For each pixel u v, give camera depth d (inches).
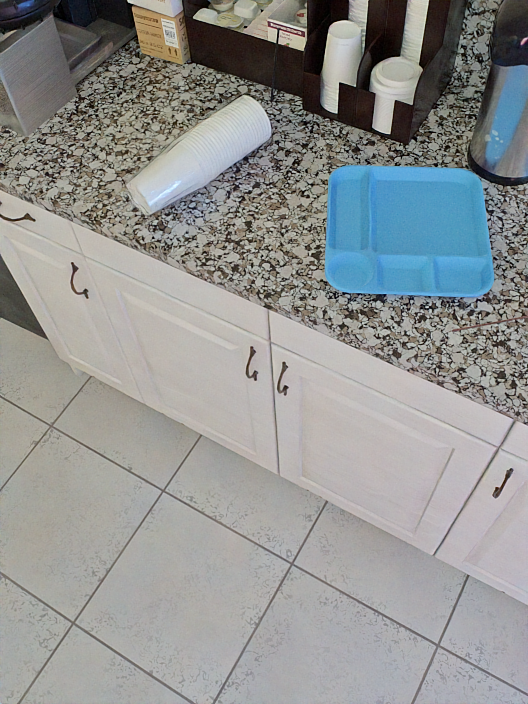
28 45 46.30
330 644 63.69
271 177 46.51
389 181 45.65
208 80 52.55
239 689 61.98
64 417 78.02
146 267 47.97
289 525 70.04
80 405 78.75
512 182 44.75
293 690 61.71
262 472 73.27
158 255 44.01
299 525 69.98
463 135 47.87
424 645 63.20
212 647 64.05
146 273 48.69
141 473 73.89
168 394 66.34
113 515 71.50
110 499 72.46
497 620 64.01
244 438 64.68
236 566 68.04
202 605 66.17
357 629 64.28
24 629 65.68
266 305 41.75
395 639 63.62
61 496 72.89
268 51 49.05
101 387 79.89
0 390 80.32
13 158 48.93
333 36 44.99
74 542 70.13
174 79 52.84
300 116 49.75
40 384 80.49
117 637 64.92
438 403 41.61
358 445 52.46
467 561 59.94
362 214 43.95
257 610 65.67
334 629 64.39
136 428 76.81
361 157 47.14
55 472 74.40
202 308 48.33
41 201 46.79
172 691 62.20
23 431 77.28
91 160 48.36
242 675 62.61
